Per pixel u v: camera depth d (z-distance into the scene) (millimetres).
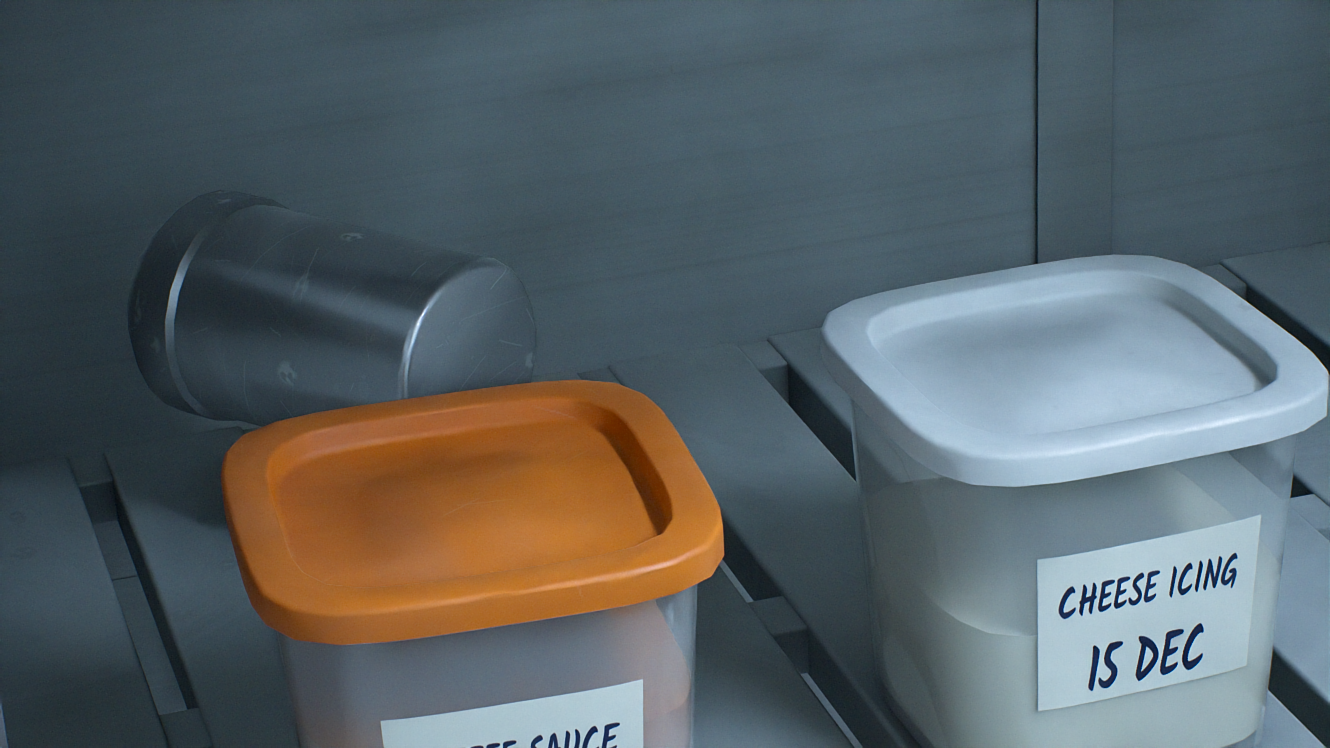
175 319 1033
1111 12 1258
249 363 1019
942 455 844
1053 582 861
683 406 1155
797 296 1266
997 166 1271
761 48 1220
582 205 1222
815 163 1245
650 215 1232
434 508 834
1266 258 1258
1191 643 885
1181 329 922
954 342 921
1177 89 1283
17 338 1173
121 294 1178
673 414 1149
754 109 1229
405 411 877
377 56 1174
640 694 809
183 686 1006
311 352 1003
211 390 1038
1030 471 837
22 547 1075
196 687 983
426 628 777
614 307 1243
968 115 1258
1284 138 1307
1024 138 1270
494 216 1212
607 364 1251
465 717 798
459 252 1013
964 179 1268
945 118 1255
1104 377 890
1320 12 1289
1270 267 1250
